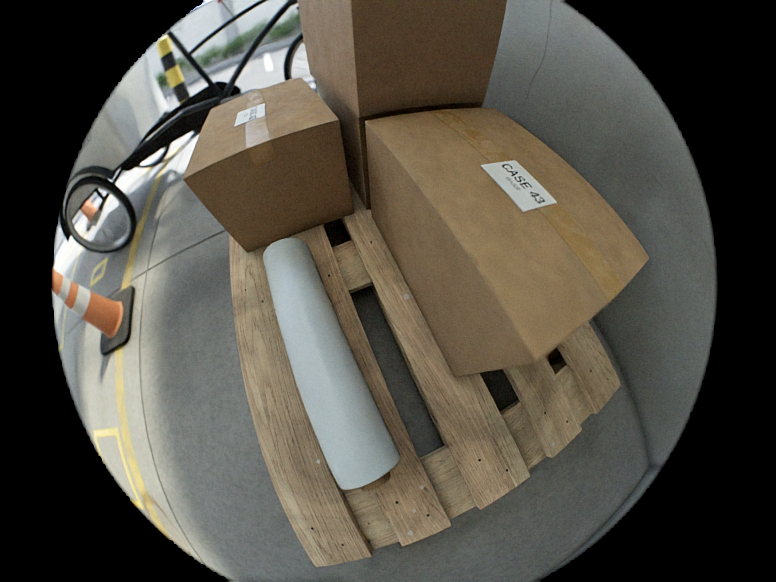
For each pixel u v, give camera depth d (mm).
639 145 276
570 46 278
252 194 406
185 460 400
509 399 498
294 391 387
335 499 299
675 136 159
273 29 3356
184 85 921
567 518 315
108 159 461
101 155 416
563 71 351
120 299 601
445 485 325
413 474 321
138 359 521
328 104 539
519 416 377
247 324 447
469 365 308
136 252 738
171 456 396
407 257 415
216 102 804
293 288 368
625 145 313
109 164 481
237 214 426
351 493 321
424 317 448
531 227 234
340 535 265
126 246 762
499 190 263
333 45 295
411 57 285
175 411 463
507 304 191
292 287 369
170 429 435
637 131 262
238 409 486
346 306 467
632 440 384
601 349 406
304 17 338
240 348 423
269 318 454
